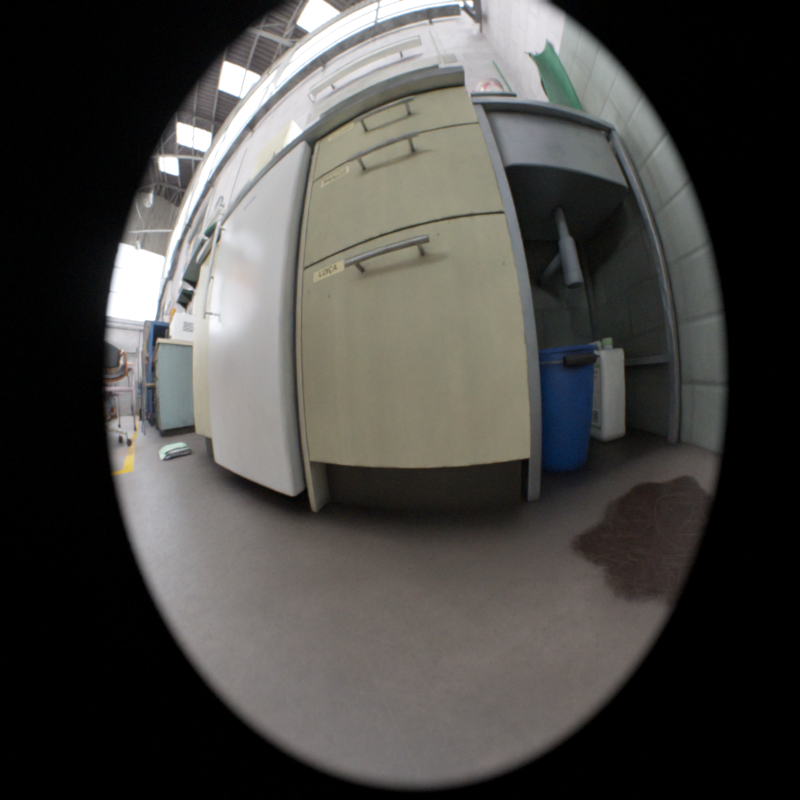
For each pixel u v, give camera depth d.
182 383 1.099
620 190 0.314
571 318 0.756
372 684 0.101
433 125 0.343
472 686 0.093
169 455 0.487
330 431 0.393
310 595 0.195
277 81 1.740
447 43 0.862
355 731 0.055
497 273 0.319
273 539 0.288
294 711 0.054
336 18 1.572
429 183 0.346
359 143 0.388
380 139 0.374
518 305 0.311
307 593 0.197
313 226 0.413
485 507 0.378
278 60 2.126
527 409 0.307
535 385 0.362
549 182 0.411
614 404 0.466
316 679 0.093
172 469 0.407
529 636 0.122
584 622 0.101
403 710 0.079
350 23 1.399
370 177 0.377
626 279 0.468
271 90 1.707
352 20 1.331
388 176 0.367
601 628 0.082
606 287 0.609
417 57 0.930
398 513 0.411
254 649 0.092
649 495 0.187
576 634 0.095
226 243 0.485
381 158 0.372
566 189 0.413
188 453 0.621
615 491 0.262
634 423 0.478
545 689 0.064
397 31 0.988
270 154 0.903
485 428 0.324
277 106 1.414
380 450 0.367
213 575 0.150
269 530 0.311
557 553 0.212
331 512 0.412
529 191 0.464
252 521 0.322
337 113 0.368
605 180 0.315
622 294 0.508
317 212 0.411
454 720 0.067
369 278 0.373
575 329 0.751
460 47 0.836
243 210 0.460
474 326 0.329
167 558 0.104
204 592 0.113
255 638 0.105
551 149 0.352
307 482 0.412
